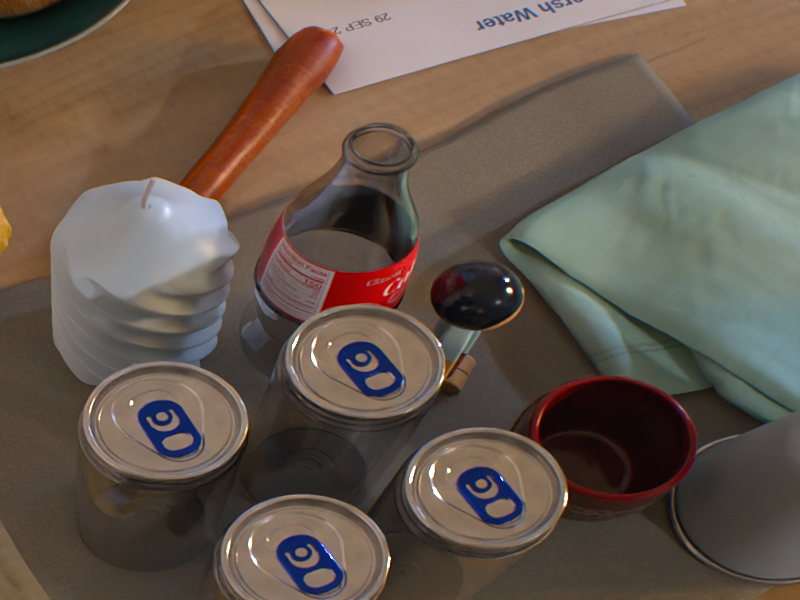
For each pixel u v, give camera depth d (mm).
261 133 850
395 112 880
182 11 903
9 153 868
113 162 866
